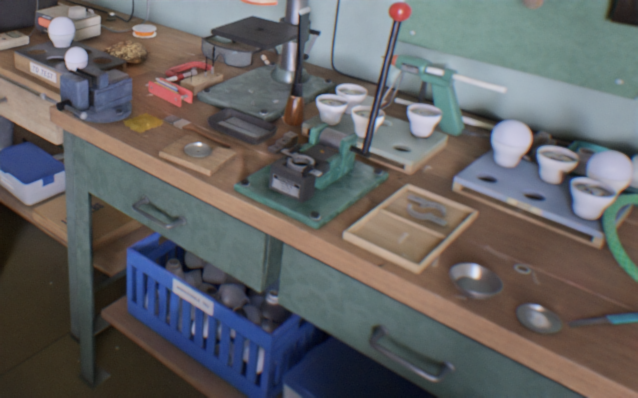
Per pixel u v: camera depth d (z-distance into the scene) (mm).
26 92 1692
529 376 874
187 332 1533
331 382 1340
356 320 1052
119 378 1740
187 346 1548
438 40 1454
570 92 1309
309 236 1037
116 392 1699
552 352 816
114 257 1930
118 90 1419
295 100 1350
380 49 1569
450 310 899
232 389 1478
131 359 1799
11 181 2237
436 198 1114
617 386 772
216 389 1478
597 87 1263
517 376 886
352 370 1368
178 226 1299
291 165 1104
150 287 1584
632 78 1220
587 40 1254
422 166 1227
